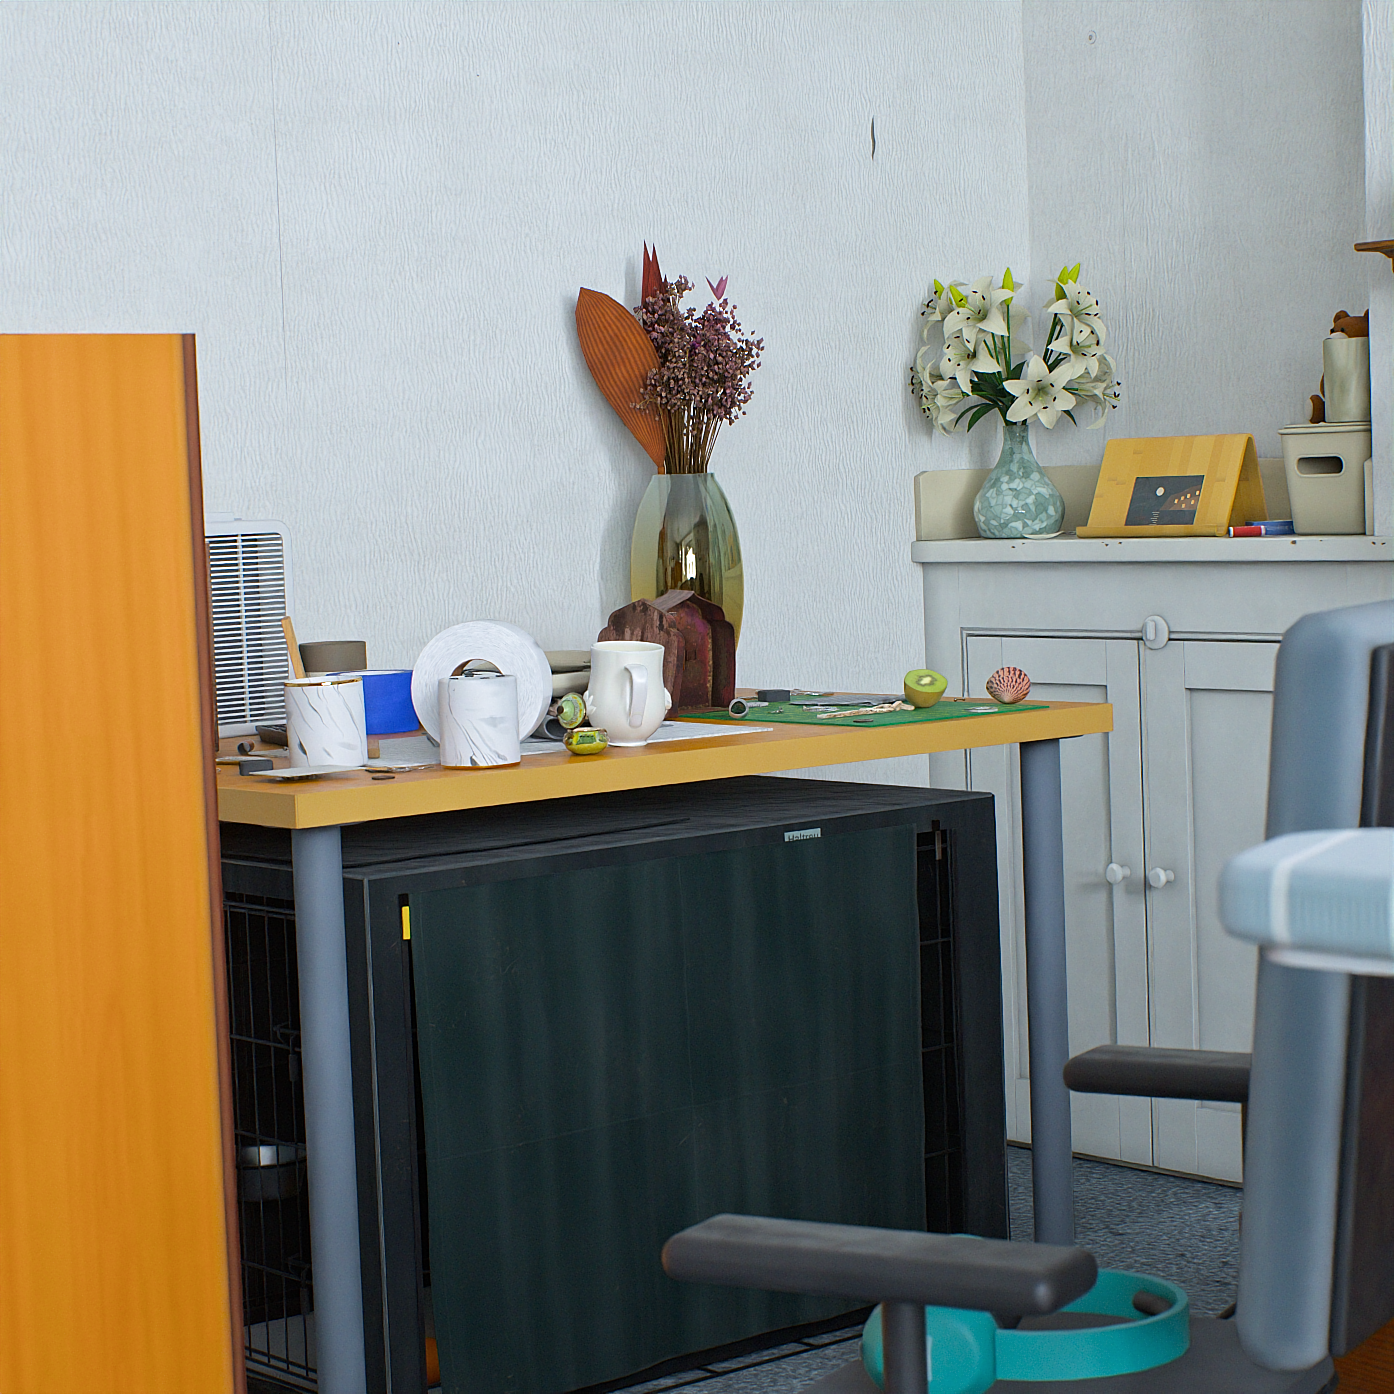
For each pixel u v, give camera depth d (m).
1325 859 1.124
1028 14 5.025
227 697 3.965
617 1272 3.582
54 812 2.324
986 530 4.843
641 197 4.554
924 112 4.905
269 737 3.860
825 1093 3.792
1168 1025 4.615
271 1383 3.715
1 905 2.296
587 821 3.754
